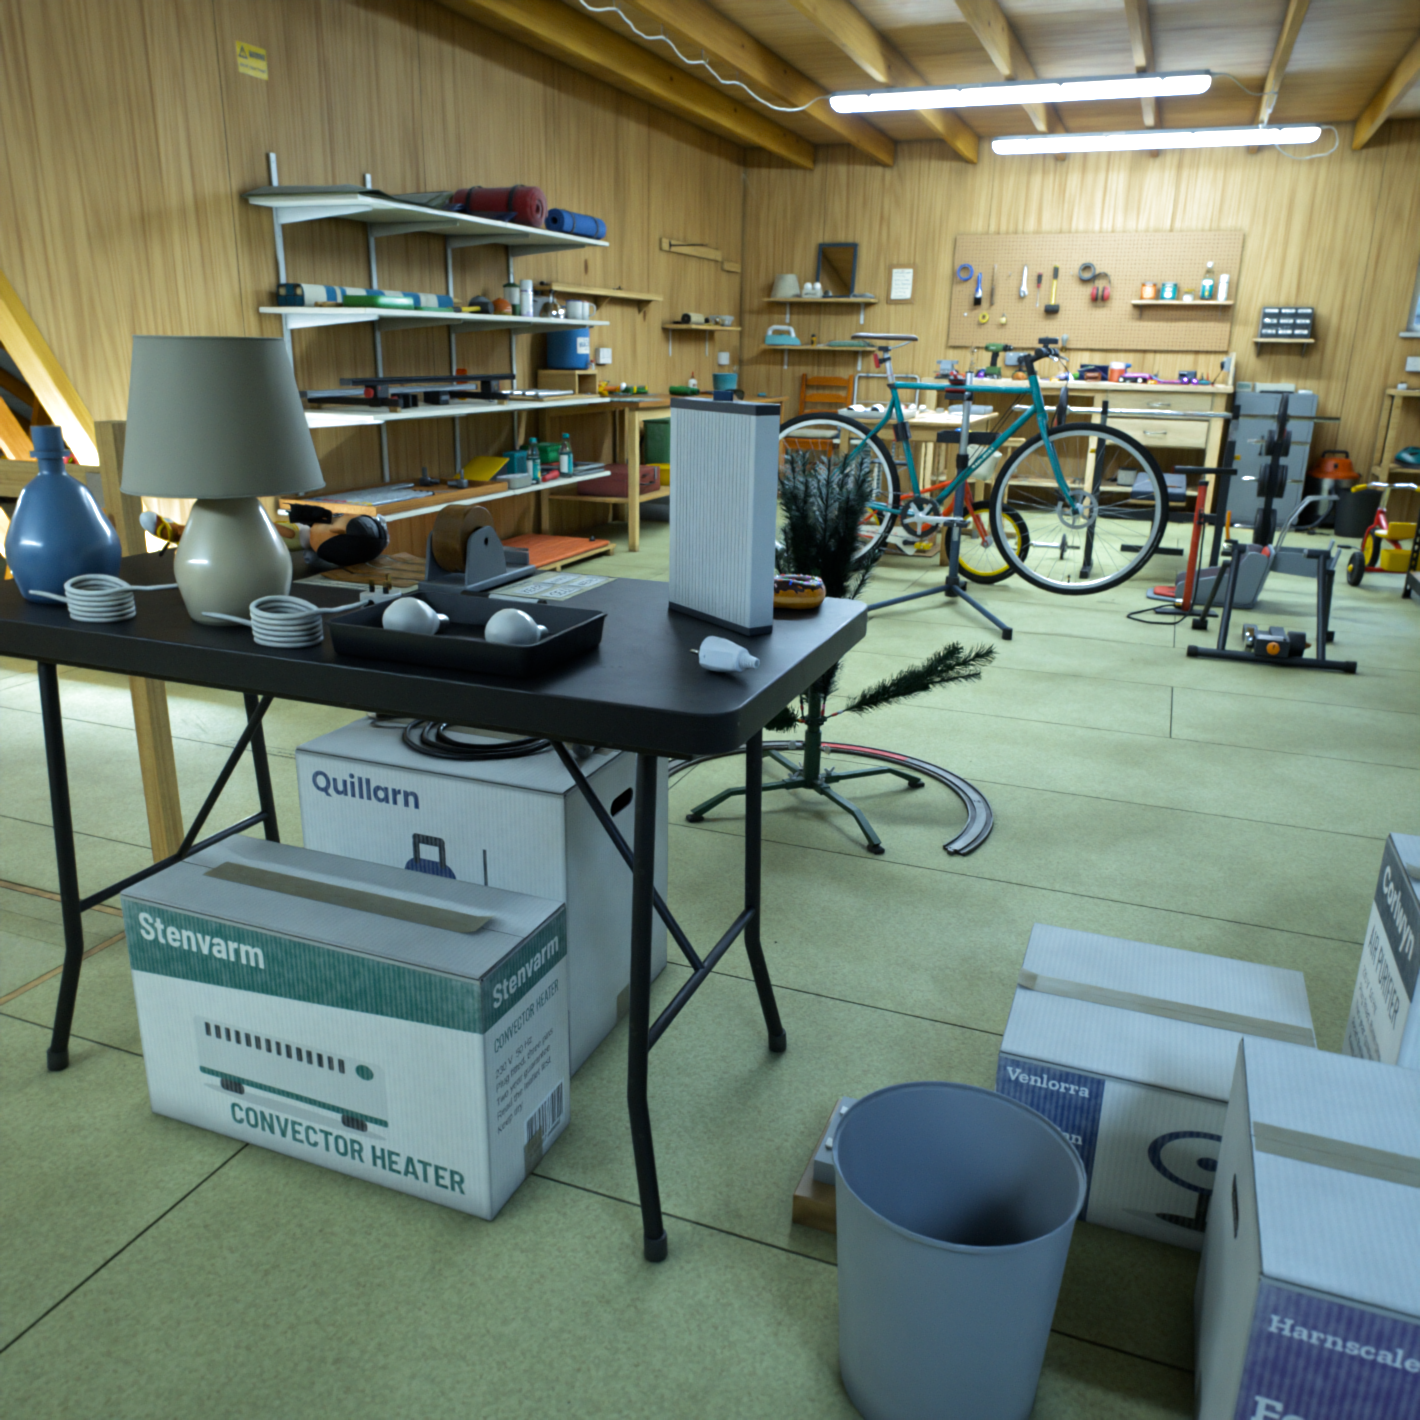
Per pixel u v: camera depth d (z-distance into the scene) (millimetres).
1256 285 7764
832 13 4793
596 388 6454
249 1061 1596
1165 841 2722
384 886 1629
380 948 1463
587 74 6442
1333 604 5363
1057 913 2364
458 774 1719
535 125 6015
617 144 6868
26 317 3509
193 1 3938
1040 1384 1285
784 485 2700
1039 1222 1283
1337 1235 1002
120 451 2001
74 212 3623
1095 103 6954
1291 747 3393
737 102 7070
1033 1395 1227
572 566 5926
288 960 1512
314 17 4468
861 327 8784
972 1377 1153
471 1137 1477
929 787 3030
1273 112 7114
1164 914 2368
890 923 2309
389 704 1298
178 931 1575
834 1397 1265
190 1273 1415
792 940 2236
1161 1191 1472
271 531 1488
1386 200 7377
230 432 1366
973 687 3935
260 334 4414
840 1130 1257
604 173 6765
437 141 5272
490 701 1247
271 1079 1589
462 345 5655
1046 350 4380
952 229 8362
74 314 3668
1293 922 2345
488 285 5798
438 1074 1470
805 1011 1998
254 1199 1539
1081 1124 1488
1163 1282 1430
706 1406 1251
